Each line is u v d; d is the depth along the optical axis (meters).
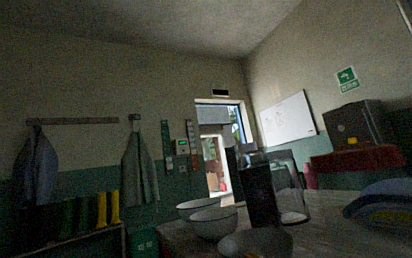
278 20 2.792
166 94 2.805
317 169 0.180
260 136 3.316
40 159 1.853
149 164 2.329
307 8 2.451
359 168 0.150
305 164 2.413
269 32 3.019
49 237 1.783
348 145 1.796
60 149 2.051
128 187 2.167
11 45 2.146
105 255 1.964
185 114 2.848
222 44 3.116
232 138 7.631
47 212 1.780
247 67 3.550
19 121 1.977
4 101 1.977
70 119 2.155
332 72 2.204
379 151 0.149
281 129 2.882
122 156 2.299
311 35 2.412
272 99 3.035
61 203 1.929
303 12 2.501
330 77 2.225
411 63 1.663
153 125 2.582
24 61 2.150
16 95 2.030
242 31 2.891
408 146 1.693
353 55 2.016
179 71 3.025
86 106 2.284
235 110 3.653
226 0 2.308
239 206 0.711
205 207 0.540
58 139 2.069
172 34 2.706
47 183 1.890
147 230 1.917
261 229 0.346
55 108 2.141
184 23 2.546
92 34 2.474
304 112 2.527
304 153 2.564
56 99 2.170
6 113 1.955
